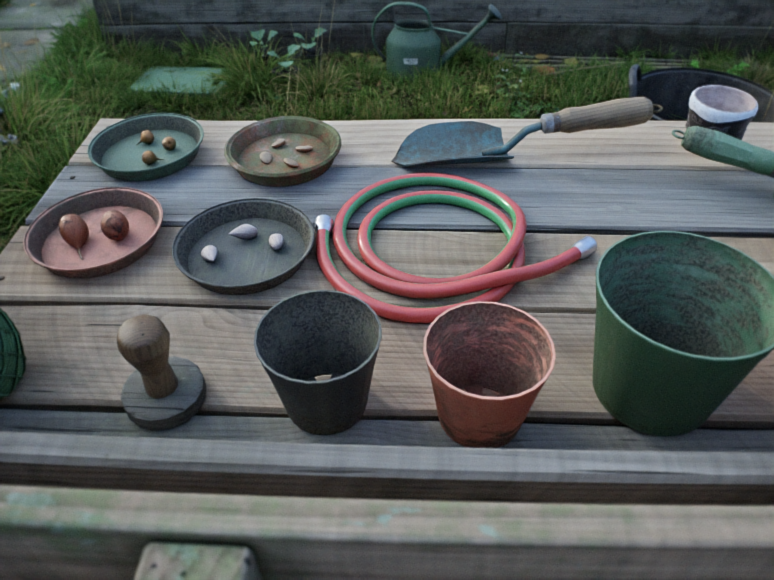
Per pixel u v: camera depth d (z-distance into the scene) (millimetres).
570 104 2491
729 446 485
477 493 353
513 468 345
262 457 352
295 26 2870
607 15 2780
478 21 2827
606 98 2532
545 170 758
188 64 2820
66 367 547
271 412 518
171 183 752
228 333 576
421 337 569
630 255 498
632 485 343
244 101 2592
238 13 2839
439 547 250
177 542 255
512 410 436
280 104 2527
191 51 2870
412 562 260
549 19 2804
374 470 347
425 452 353
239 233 654
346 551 256
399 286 595
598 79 2565
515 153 787
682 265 504
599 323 465
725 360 399
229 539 253
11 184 2027
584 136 815
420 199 703
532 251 651
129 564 274
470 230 685
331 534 251
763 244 656
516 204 674
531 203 710
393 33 2653
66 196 736
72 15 3200
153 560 247
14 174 2097
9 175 2077
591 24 2805
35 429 501
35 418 509
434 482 347
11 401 525
